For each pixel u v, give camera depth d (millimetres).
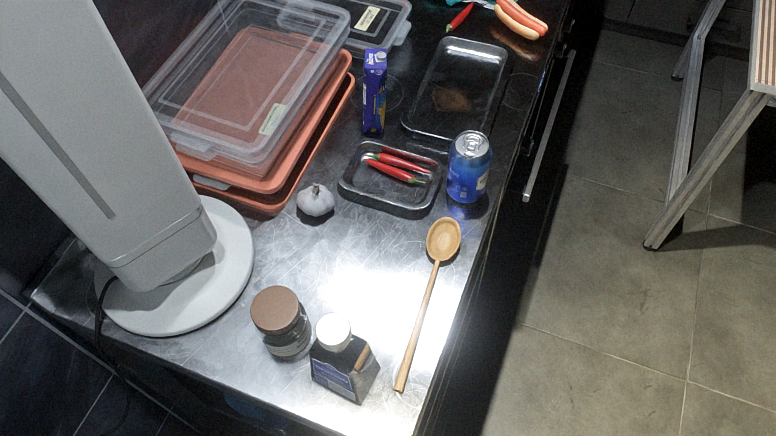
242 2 1143
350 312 867
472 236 931
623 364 1688
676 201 1649
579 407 1626
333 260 914
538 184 2034
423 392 801
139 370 1109
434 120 1062
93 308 881
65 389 991
